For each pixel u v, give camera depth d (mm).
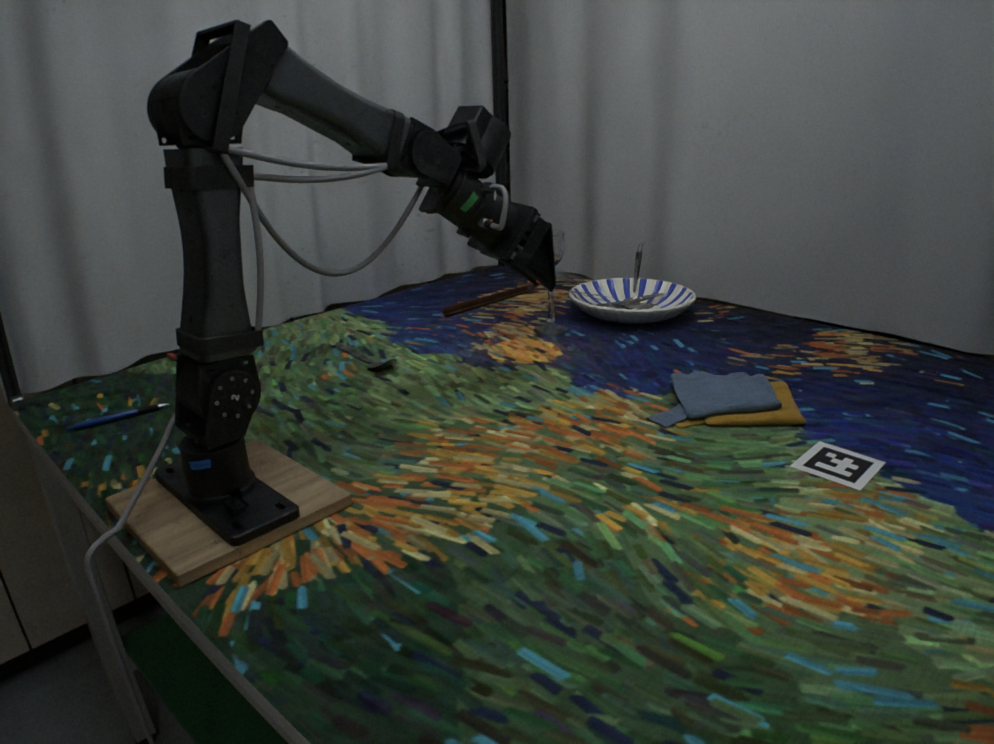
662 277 1442
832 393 945
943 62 992
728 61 1228
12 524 1271
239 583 597
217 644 525
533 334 1215
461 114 835
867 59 1057
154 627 1214
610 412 911
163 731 1261
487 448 827
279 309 1309
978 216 1017
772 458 781
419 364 1094
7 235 945
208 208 596
